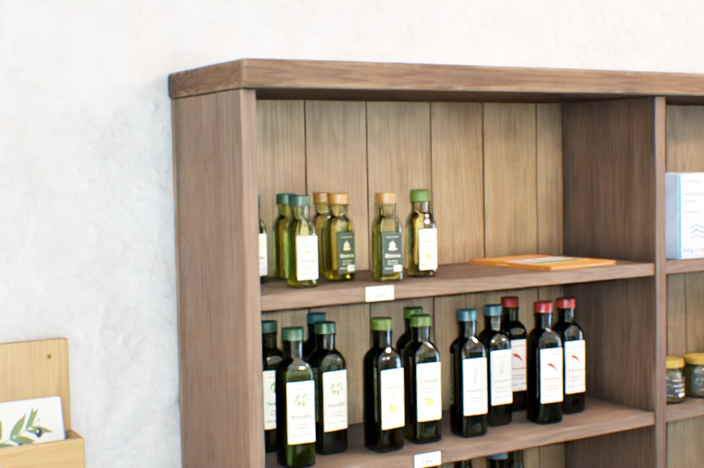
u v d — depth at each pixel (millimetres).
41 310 1705
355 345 1960
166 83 1790
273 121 1866
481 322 2094
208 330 1699
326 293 1652
